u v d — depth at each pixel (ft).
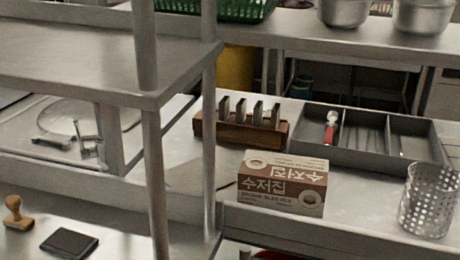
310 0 9.697
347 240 2.755
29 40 2.191
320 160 3.272
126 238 2.868
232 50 9.644
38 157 3.397
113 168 3.145
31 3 2.524
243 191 3.153
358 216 3.144
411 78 10.843
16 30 2.352
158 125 1.724
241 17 2.594
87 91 1.681
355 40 2.365
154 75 1.620
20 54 1.988
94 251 2.753
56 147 3.903
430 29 2.392
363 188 3.463
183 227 2.982
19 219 2.910
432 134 4.089
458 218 3.156
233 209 2.918
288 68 11.677
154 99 1.606
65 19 2.505
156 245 2.004
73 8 2.456
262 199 3.148
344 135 4.242
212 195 2.706
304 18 2.806
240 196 3.180
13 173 3.311
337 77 11.391
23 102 4.833
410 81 10.883
